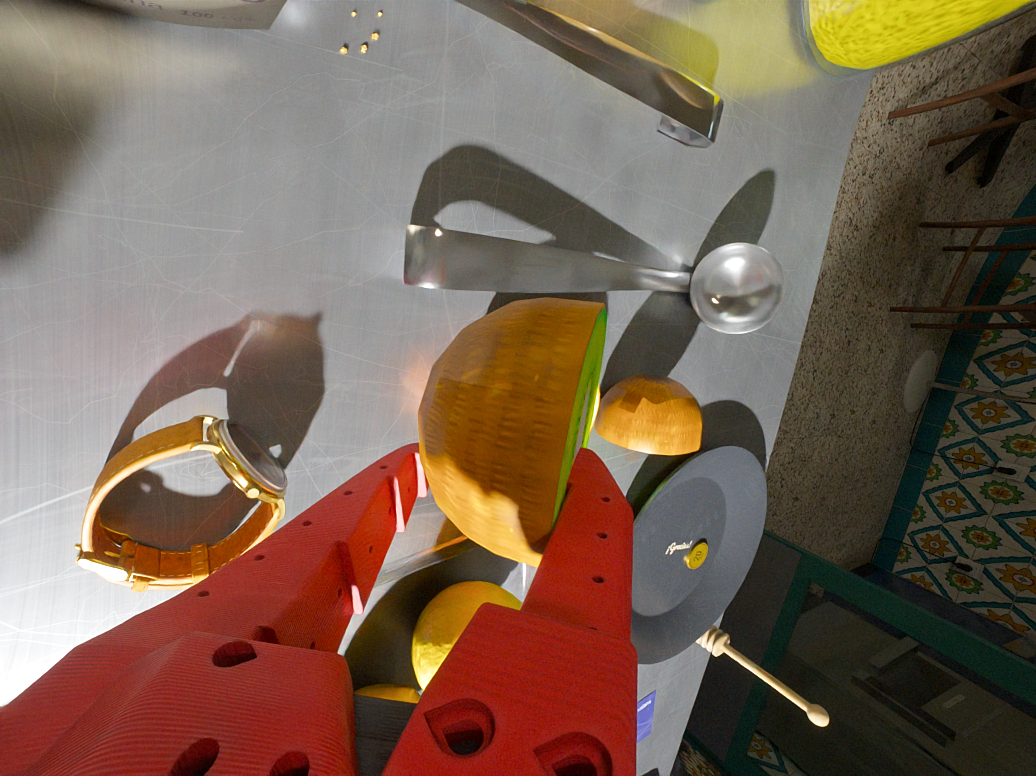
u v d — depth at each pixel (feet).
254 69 0.568
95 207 0.525
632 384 0.919
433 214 0.729
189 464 0.640
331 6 0.592
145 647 0.201
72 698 0.187
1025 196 9.696
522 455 0.286
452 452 0.307
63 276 0.525
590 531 0.287
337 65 0.614
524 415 0.287
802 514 8.388
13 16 0.483
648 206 0.945
